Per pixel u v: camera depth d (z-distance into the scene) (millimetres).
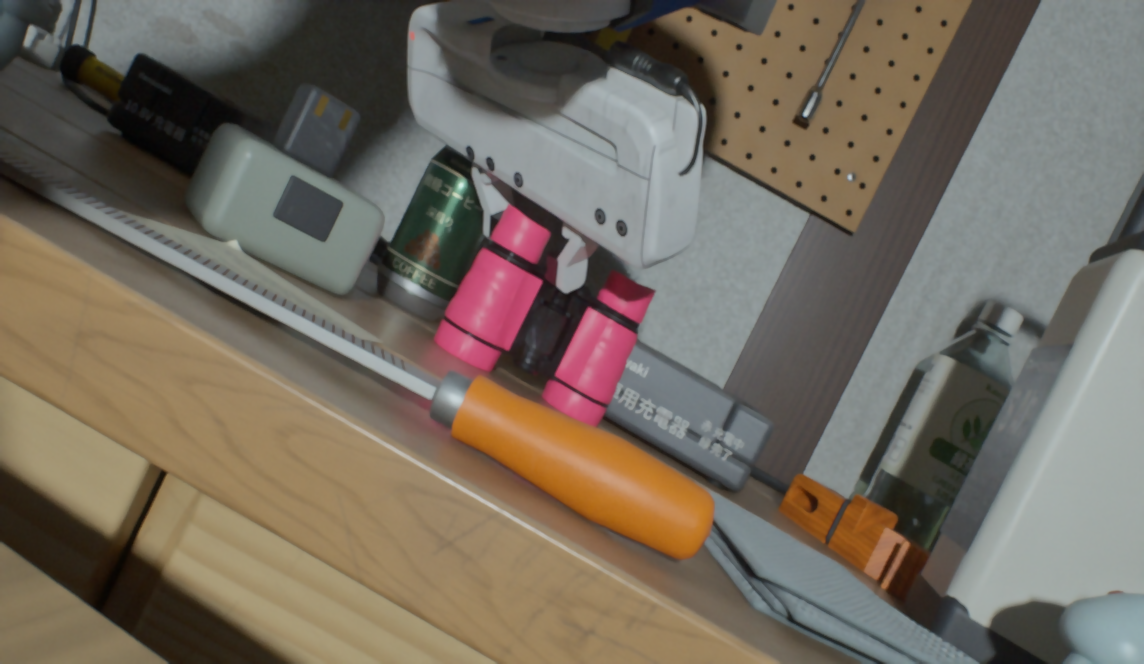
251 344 318
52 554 332
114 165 538
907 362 909
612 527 332
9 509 332
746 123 887
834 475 913
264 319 366
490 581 300
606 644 299
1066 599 453
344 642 330
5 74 671
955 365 787
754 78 886
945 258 907
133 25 925
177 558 331
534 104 508
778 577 355
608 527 333
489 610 300
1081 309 481
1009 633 456
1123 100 899
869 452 912
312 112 504
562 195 509
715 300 914
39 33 866
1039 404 471
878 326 909
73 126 603
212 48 923
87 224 356
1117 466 452
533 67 501
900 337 909
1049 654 453
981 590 460
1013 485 463
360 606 329
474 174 574
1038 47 901
